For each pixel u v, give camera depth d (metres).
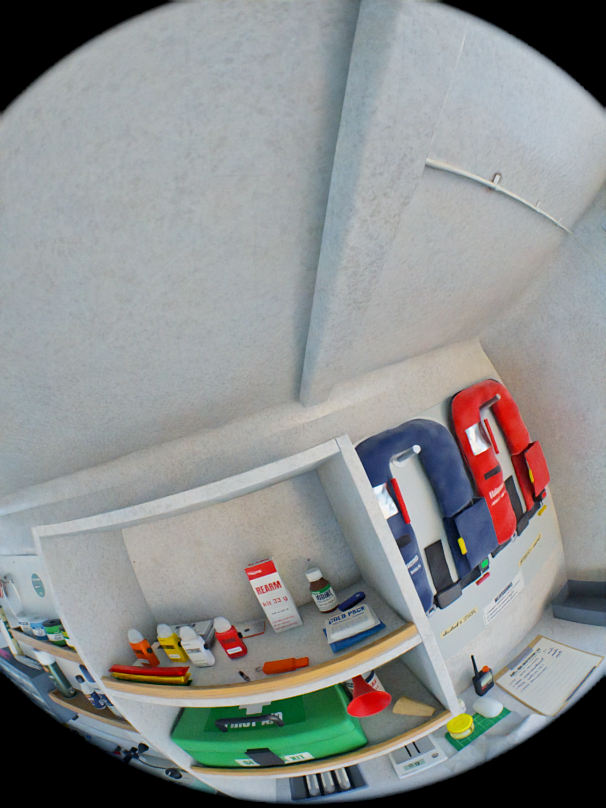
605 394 0.282
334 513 0.462
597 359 0.293
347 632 0.216
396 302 0.318
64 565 0.184
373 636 0.207
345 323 0.258
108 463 0.416
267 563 0.342
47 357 0.140
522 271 0.353
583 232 0.207
